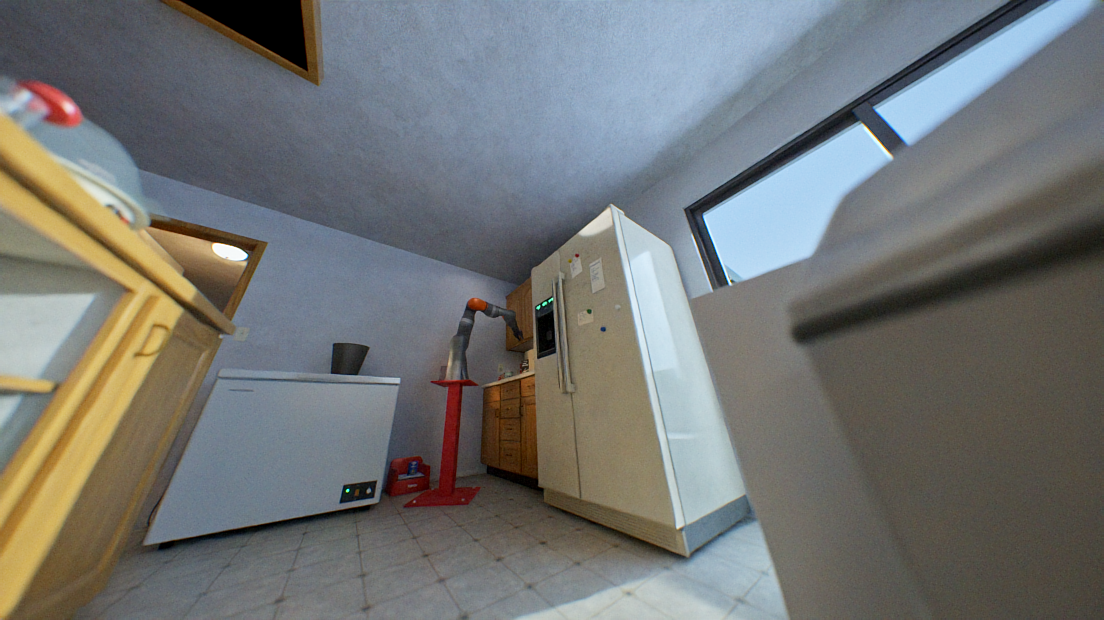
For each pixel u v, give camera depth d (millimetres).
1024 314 173
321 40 1338
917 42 1190
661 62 1479
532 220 2621
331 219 2517
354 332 2433
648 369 1203
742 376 651
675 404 1237
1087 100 173
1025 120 204
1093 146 153
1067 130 171
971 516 199
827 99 1415
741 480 1361
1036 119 196
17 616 498
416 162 1996
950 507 210
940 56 1154
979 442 194
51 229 424
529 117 1725
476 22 1306
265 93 1553
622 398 1246
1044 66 221
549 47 1403
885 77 1261
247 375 1525
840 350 282
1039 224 167
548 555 1029
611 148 1944
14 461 461
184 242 2754
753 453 605
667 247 1924
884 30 1286
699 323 762
